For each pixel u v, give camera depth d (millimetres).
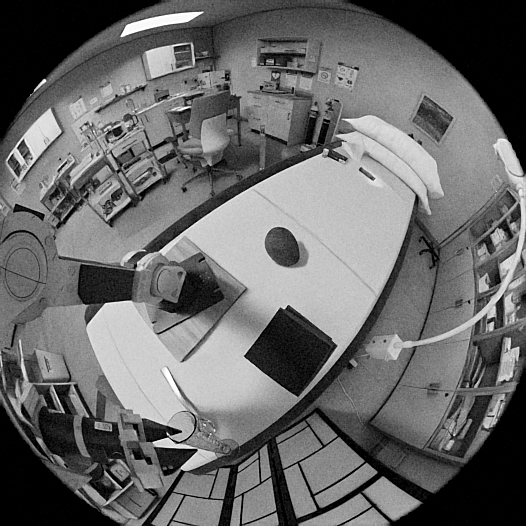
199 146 1165
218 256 402
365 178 563
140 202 1669
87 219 1637
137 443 78
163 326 313
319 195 493
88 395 776
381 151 584
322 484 234
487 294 352
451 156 590
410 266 1367
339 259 403
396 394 792
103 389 679
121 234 1485
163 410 255
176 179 1806
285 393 285
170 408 259
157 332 307
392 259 409
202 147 1141
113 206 1500
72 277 82
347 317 346
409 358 995
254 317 348
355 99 1070
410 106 596
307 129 1908
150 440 117
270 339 326
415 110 581
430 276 1322
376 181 565
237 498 300
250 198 478
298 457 494
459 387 266
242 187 504
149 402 258
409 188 590
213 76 1589
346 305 357
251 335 333
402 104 660
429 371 640
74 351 940
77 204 1848
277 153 2035
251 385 292
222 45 993
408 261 1391
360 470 213
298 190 498
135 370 287
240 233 428
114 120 1403
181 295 282
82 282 92
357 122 576
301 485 274
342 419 851
